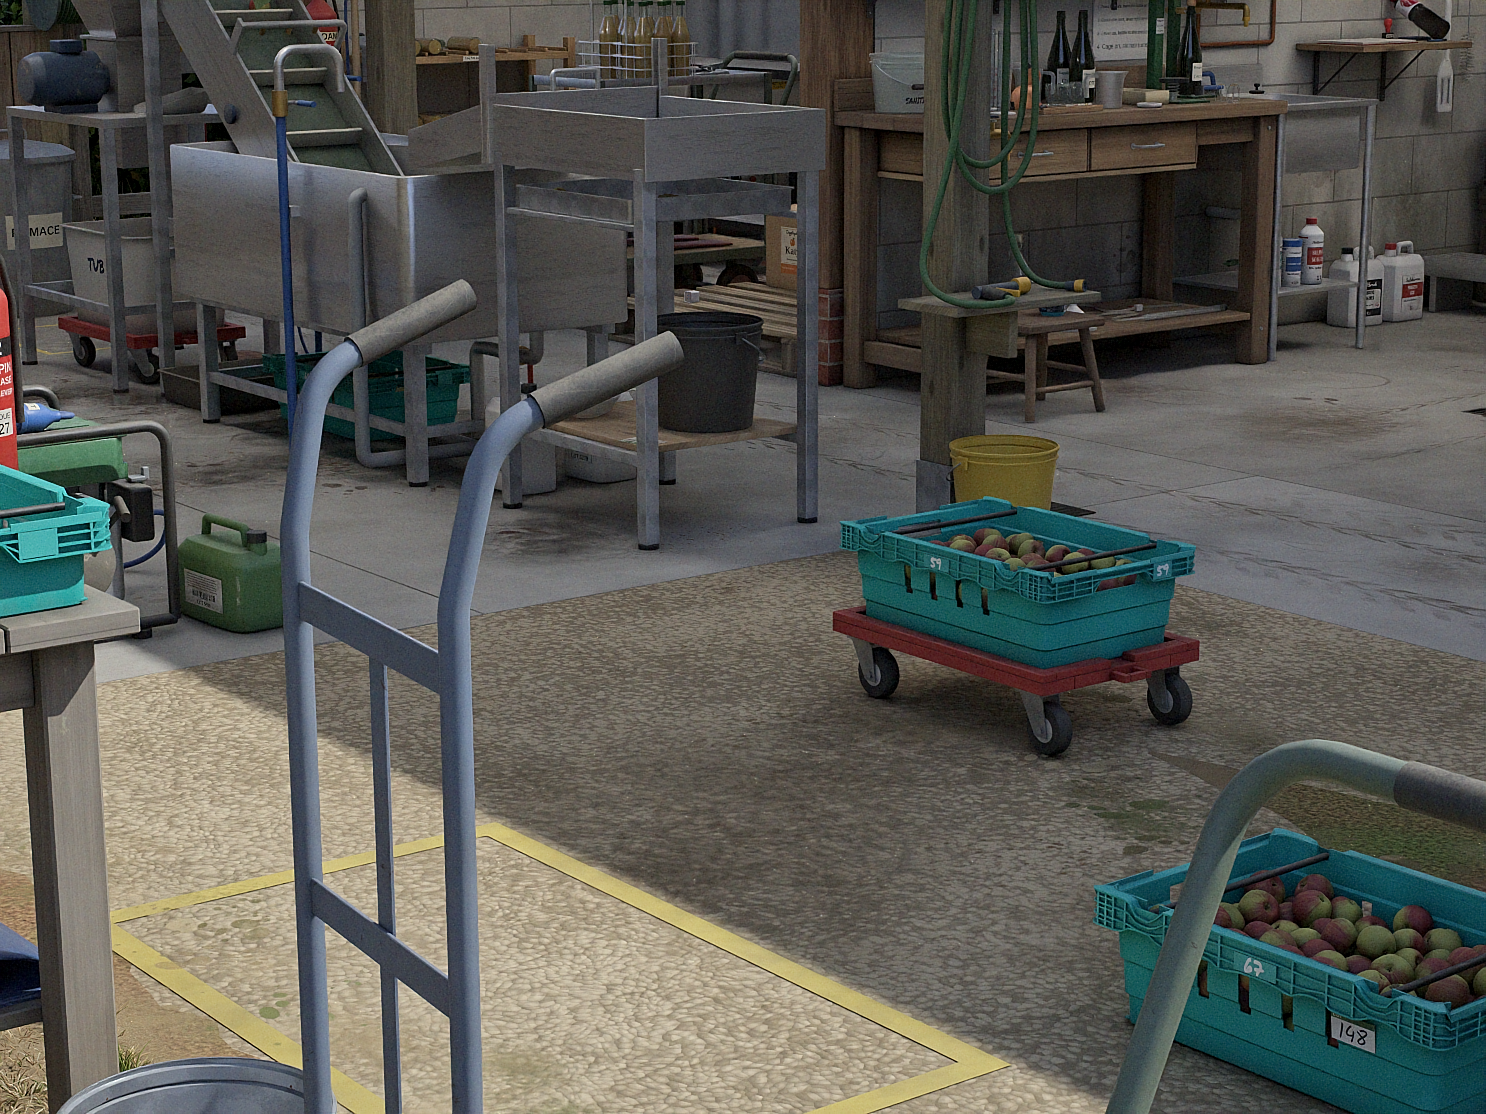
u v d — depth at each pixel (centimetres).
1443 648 583.6
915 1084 366.7
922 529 544.9
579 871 449.0
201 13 847.6
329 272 763.6
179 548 613.0
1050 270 963.7
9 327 527.4
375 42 892.9
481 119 706.3
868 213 894.1
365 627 234.5
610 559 667.3
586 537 691.1
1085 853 457.2
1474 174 1095.0
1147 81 933.7
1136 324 922.0
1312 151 956.5
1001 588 509.0
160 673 568.4
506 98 707.5
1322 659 576.1
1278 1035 364.3
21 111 933.4
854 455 794.7
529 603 624.9
